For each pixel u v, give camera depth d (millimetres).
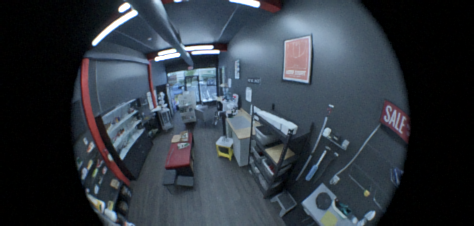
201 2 836
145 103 2622
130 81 1740
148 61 2537
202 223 1011
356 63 353
